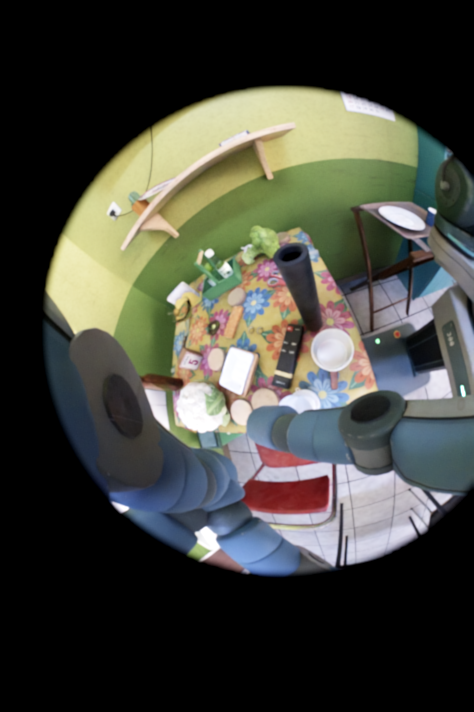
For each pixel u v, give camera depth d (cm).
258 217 56.8
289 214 58.3
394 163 22.1
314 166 34.0
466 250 6.2
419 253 30.1
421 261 53.5
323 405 30.6
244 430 33.8
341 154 26.4
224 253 71.6
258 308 46.6
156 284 70.4
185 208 39.1
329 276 42.4
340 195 48.7
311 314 28.4
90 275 23.0
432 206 29.4
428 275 64.2
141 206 20.3
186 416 26.5
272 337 41.3
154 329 77.2
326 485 25.2
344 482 62.7
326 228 69.0
